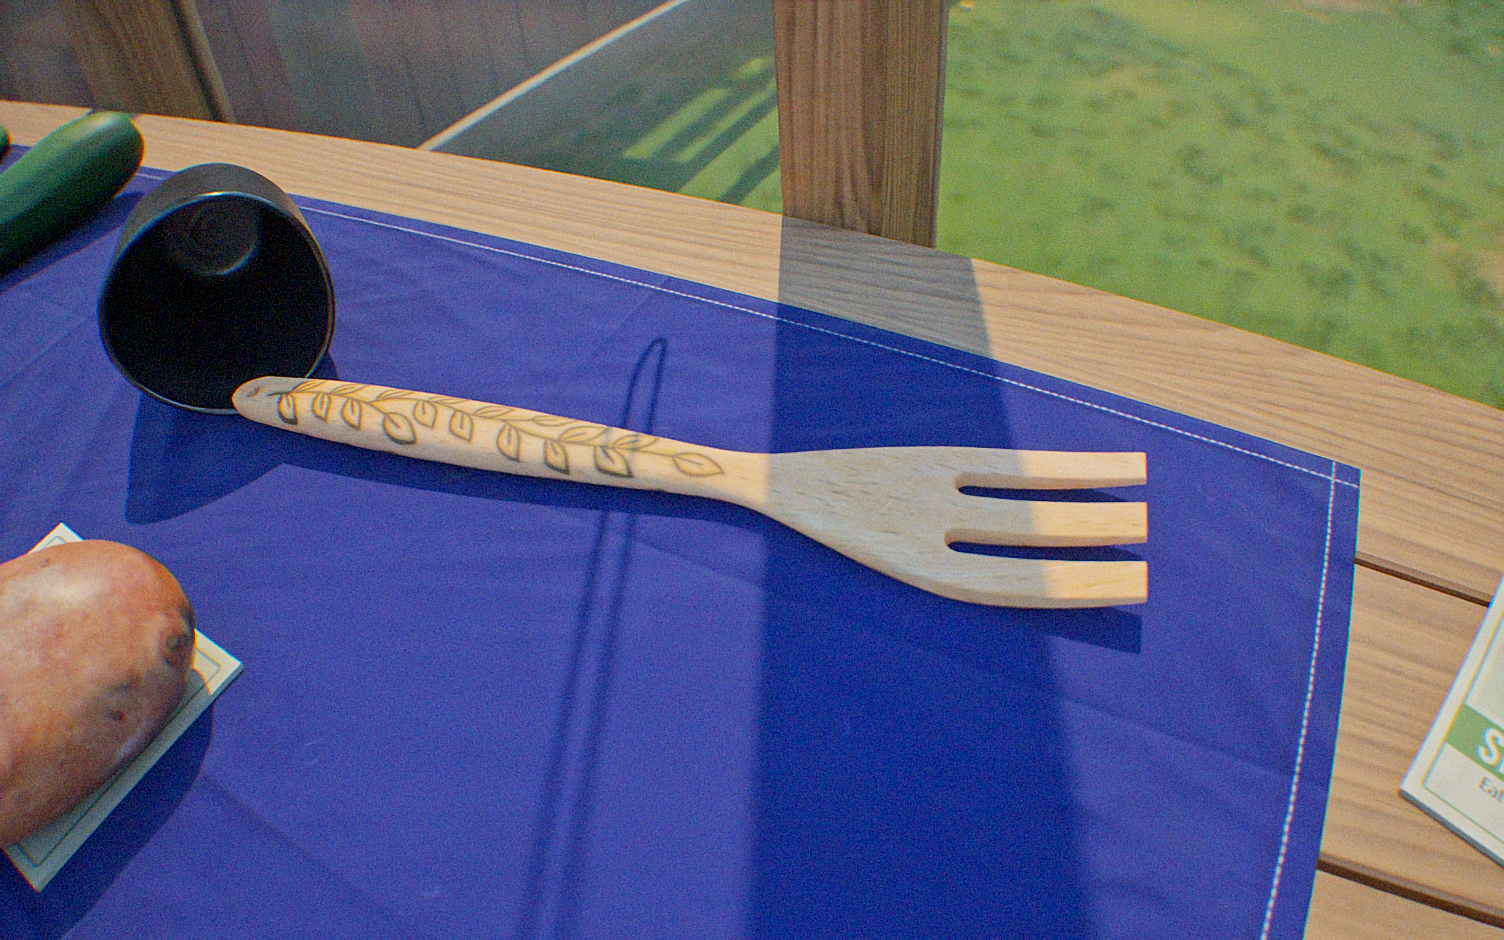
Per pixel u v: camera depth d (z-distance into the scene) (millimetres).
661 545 267
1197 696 221
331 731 227
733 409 305
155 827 207
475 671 239
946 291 348
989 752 215
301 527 279
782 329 334
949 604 247
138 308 317
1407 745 206
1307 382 303
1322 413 292
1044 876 193
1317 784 201
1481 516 256
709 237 384
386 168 458
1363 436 283
